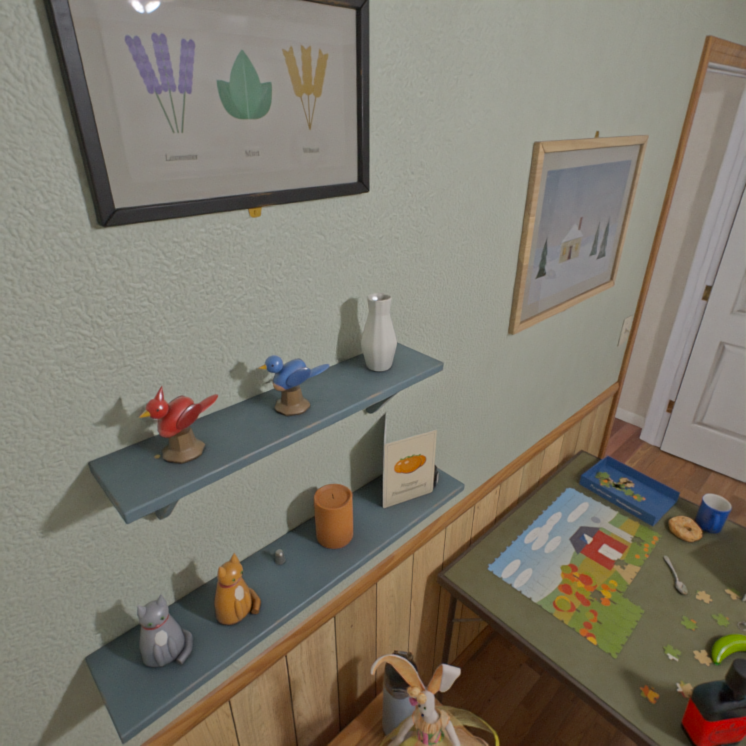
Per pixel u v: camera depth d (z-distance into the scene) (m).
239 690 1.023
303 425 0.728
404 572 1.362
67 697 0.750
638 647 1.242
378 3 0.719
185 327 0.681
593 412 2.029
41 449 0.605
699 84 1.601
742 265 2.554
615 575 1.430
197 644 0.764
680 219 2.851
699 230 2.800
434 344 1.099
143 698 0.694
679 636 1.269
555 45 1.039
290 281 0.776
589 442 2.130
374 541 0.950
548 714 1.780
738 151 2.440
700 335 2.791
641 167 1.500
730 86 2.511
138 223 0.595
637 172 1.495
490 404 1.379
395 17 0.747
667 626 1.293
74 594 0.701
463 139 0.941
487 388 1.336
